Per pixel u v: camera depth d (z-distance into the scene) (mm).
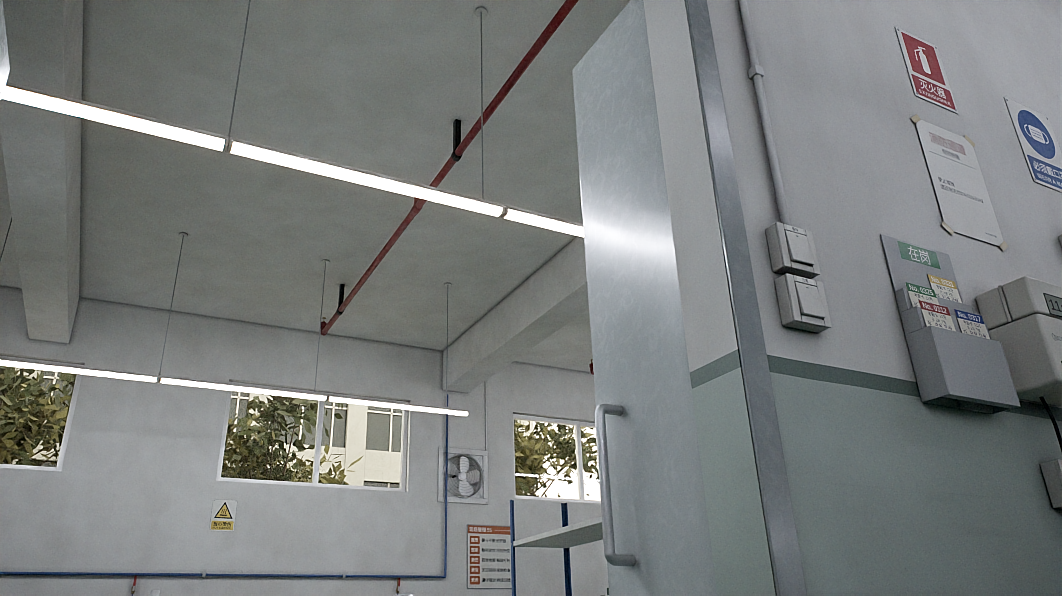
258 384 7467
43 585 6032
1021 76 2186
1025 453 1490
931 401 1402
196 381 5585
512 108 4734
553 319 6634
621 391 1524
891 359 1401
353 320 7641
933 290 1512
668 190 1462
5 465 6267
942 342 1400
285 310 7364
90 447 6540
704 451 1250
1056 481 1462
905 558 1222
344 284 6891
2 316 6599
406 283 6920
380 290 7034
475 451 8215
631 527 1421
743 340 1225
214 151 5028
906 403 1373
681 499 1311
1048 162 2045
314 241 6162
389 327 7837
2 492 6132
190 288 6859
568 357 8833
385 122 4816
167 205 5601
